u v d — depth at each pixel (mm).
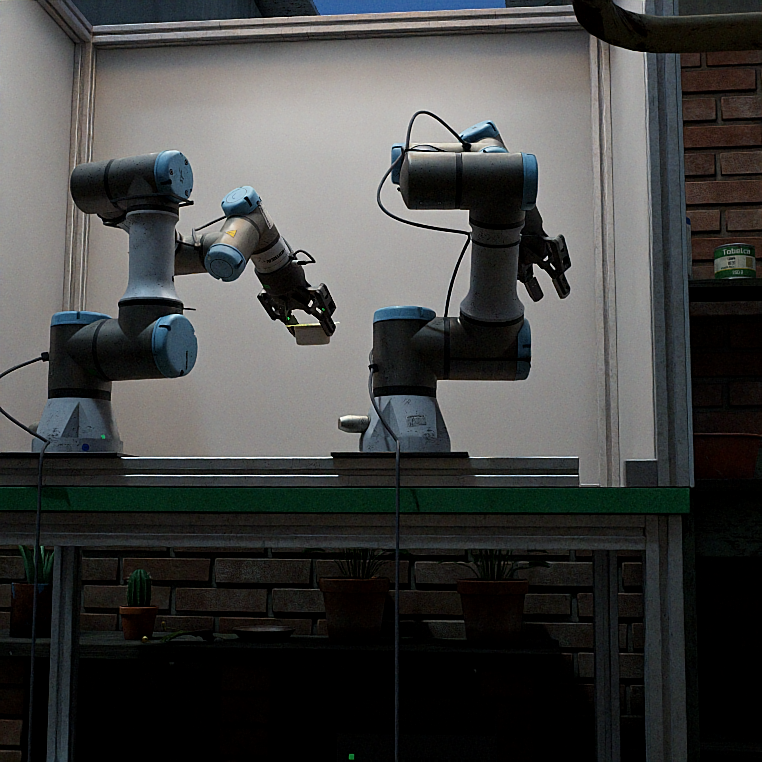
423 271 2440
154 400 2465
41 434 1581
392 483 1497
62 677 2360
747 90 2813
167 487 1517
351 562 2679
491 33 2495
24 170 2278
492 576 2574
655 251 1489
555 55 2473
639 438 1970
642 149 1889
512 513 1465
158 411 2461
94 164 1635
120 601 2866
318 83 2521
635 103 1977
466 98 2481
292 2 6244
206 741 2786
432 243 2446
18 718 2587
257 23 2513
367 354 2429
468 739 1690
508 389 2388
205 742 2786
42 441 1575
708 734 2328
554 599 2717
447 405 2397
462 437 2385
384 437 1523
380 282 2447
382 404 1549
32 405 2310
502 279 1517
